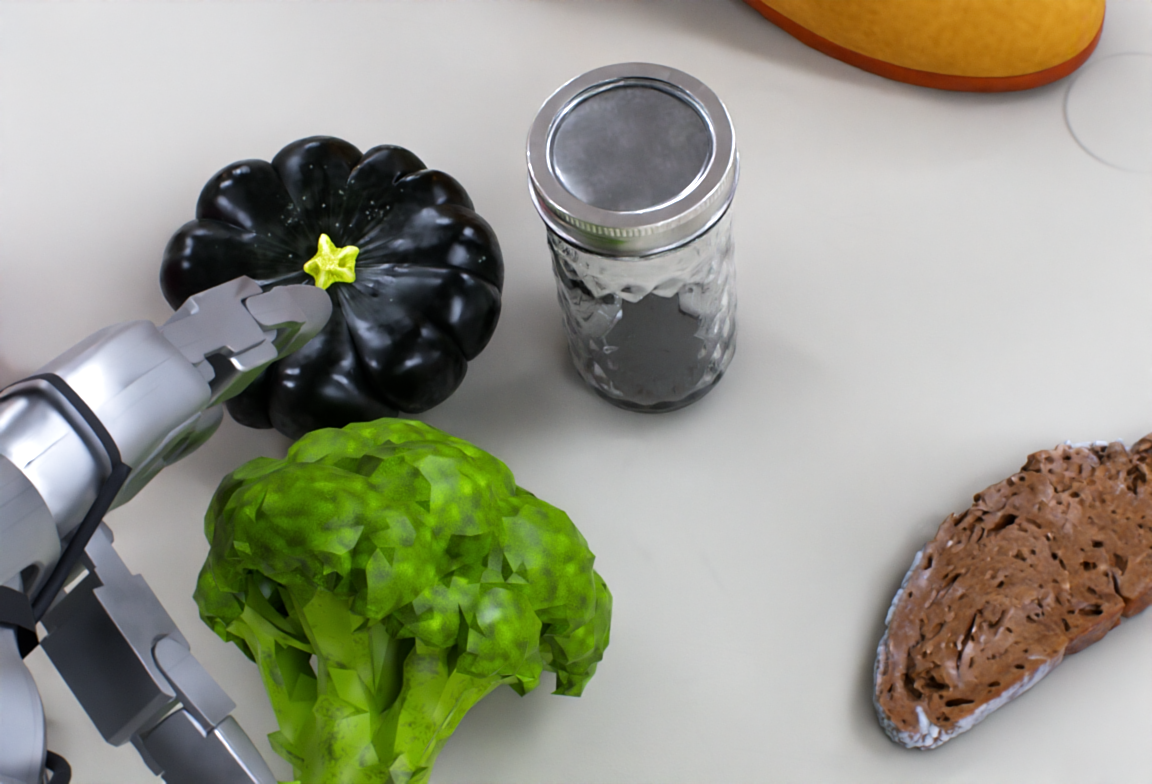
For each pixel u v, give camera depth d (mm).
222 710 624
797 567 852
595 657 787
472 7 1003
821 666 831
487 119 971
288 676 777
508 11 1000
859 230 926
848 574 849
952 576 828
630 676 836
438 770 824
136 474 648
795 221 931
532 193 800
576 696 807
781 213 933
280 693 775
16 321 939
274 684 777
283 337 727
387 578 710
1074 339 891
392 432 764
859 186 937
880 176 938
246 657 853
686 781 813
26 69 1008
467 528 730
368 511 719
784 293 914
